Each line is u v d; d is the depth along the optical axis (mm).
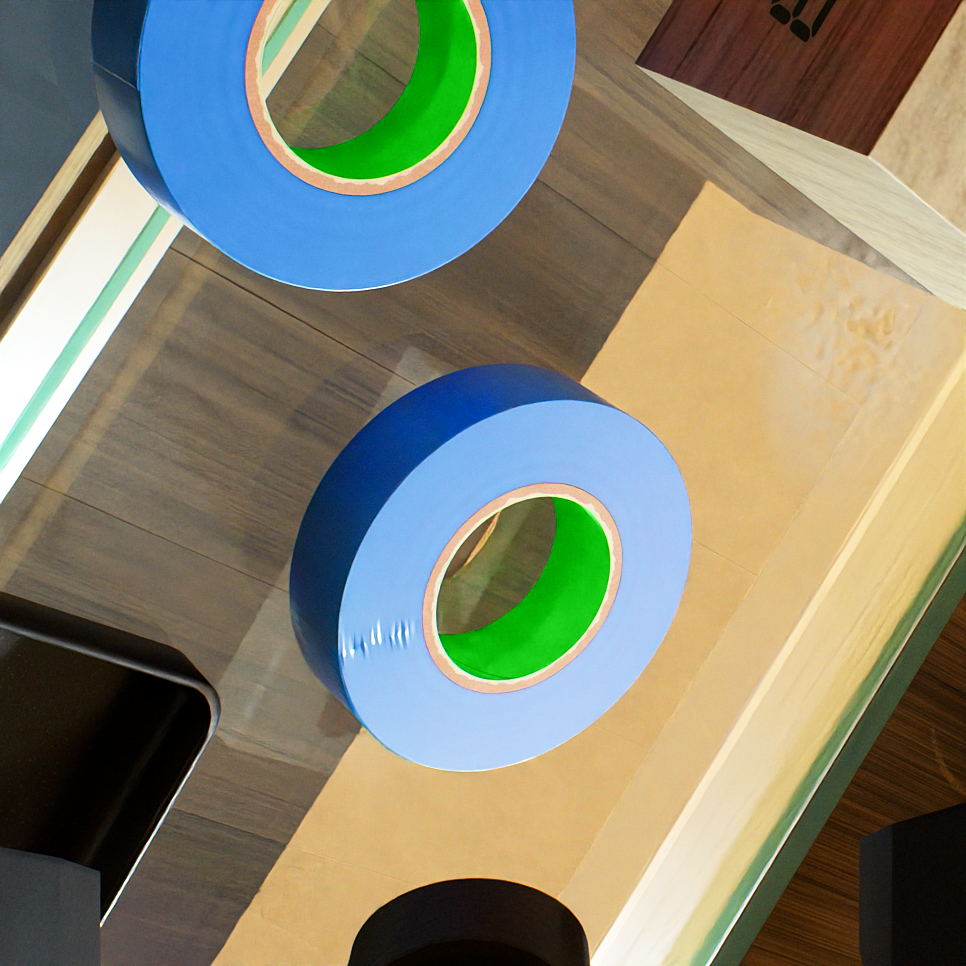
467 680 342
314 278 299
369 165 306
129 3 274
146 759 322
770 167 370
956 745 2015
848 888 1980
